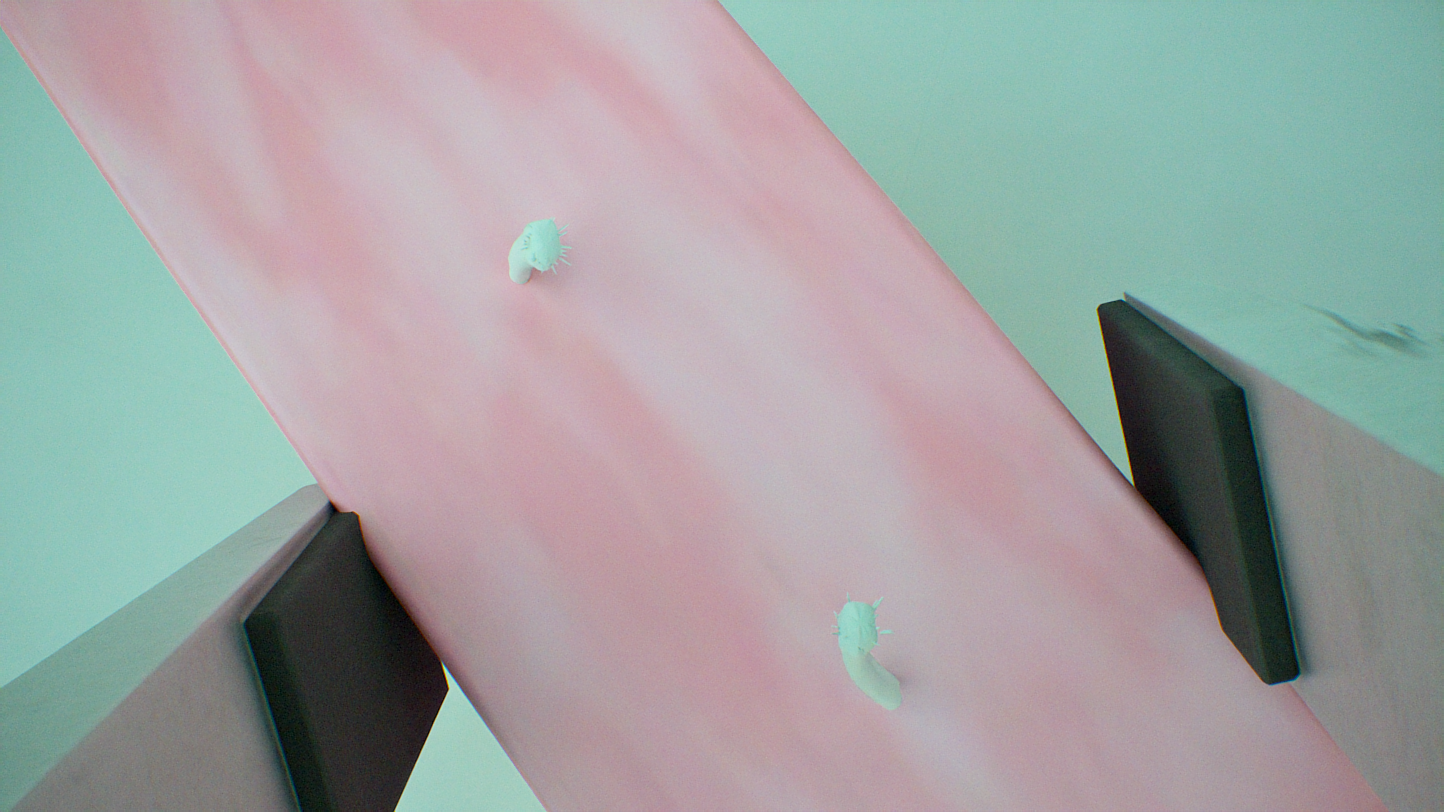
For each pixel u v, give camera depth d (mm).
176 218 130
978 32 252
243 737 98
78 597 255
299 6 132
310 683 105
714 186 124
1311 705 101
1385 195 237
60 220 270
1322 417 84
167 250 130
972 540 115
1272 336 102
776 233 122
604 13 128
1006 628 113
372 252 127
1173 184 243
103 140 132
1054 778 111
